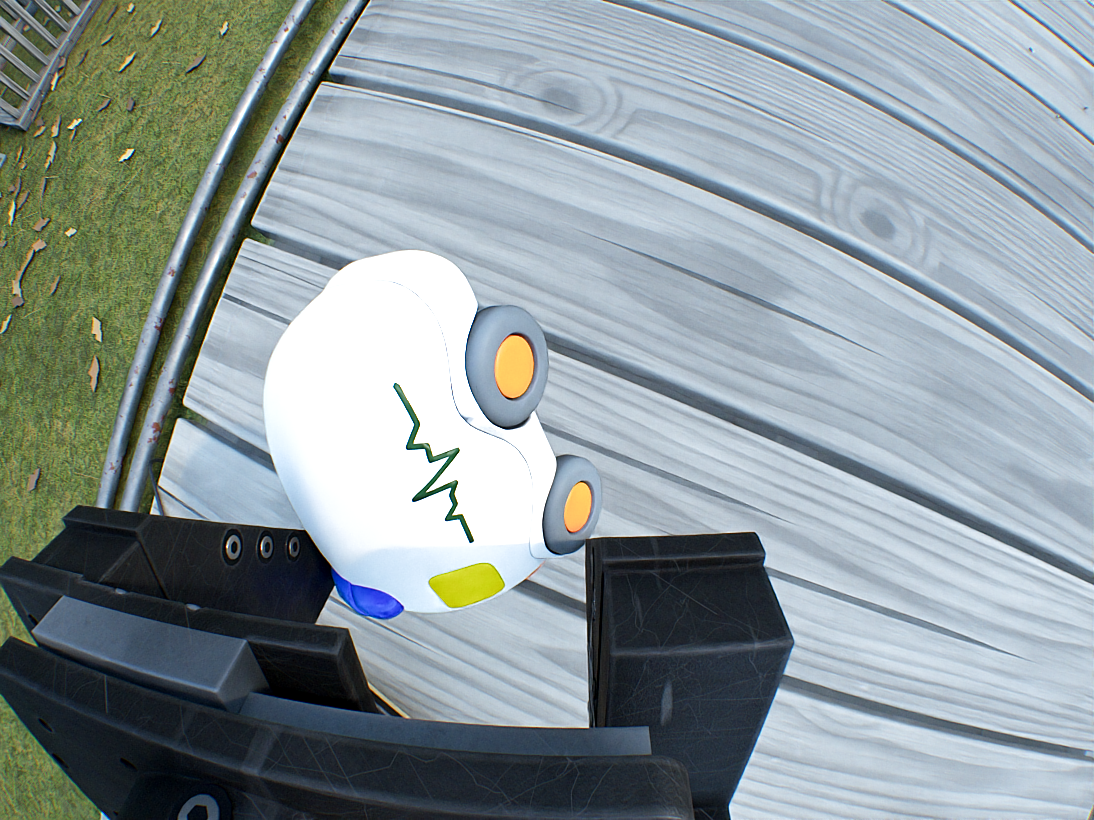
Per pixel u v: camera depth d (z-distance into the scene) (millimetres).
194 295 874
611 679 60
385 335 115
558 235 341
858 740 283
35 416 945
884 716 291
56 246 1007
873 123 341
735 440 317
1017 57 346
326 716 53
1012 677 277
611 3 368
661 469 317
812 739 286
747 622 61
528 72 361
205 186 915
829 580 301
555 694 302
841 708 289
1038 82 342
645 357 326
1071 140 331
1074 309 310
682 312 329
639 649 59
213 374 345
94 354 951
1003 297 316
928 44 350
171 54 1062
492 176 350
